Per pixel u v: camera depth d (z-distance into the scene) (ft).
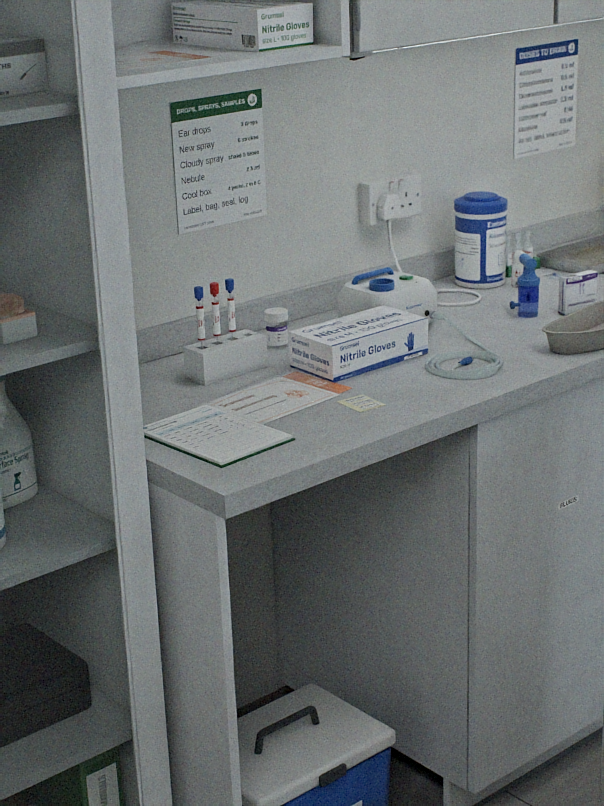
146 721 7.660
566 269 10.455
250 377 8.569
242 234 9.216
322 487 9.450
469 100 10.262
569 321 8.998
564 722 9.527
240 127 8.989
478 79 10.270
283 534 9.914
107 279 6.824
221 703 7.493
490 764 9.098
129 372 7.038
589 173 11.327
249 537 9.894
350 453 7.481
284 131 9.236
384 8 8.120
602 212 11.445
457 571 8.653
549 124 10.867
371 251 9.993
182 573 7.462
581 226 11.316
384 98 9.728
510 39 10.384
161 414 8.044
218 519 7.108
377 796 8.949
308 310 9.653
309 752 8.699
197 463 7.371
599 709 9.765
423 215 10.239
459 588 8.678
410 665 9.220
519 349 8.883
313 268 9.681
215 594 7.272
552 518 8.897
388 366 8.670
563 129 10.985
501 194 10.720
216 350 8.442
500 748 9.126
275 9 7.842
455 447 8.395
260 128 9.093
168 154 8.698
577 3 9.161
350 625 9.596
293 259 9.547
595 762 9.913
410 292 9.217
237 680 10.151
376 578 9.260
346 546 9.414
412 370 8.588
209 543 7.195
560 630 9.243
